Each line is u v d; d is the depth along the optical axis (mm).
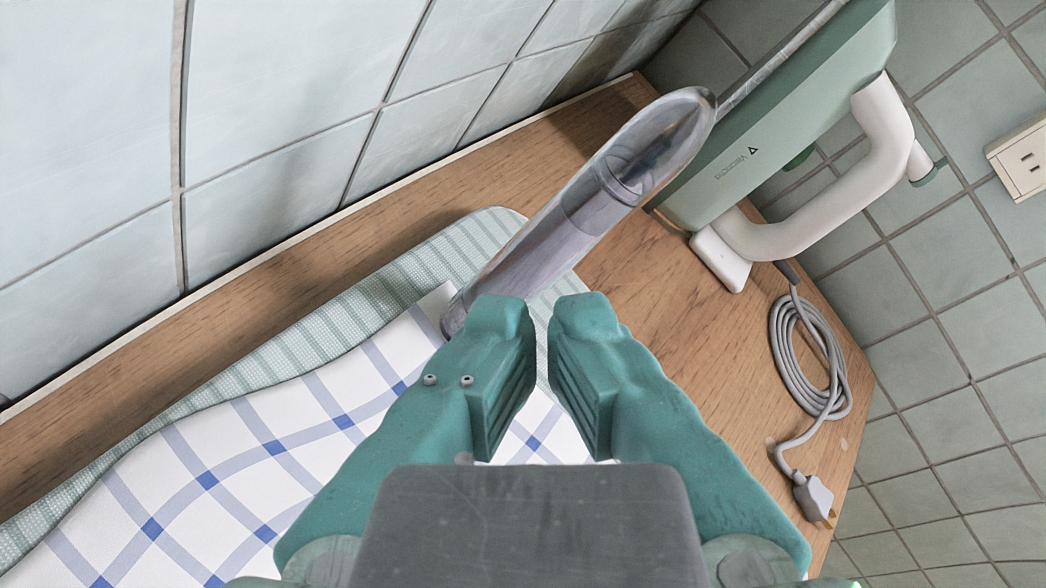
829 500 393
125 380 218
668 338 404
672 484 51
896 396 580
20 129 104
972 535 582
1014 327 453
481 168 387
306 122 214
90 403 205
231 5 130
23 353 173
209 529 188
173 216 197
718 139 392
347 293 269
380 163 311
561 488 51
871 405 609
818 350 505
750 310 473
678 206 442
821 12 318
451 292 295
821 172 526
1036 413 469
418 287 289
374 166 308
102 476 175
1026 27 344
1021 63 357
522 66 338
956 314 492
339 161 269
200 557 181
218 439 206
